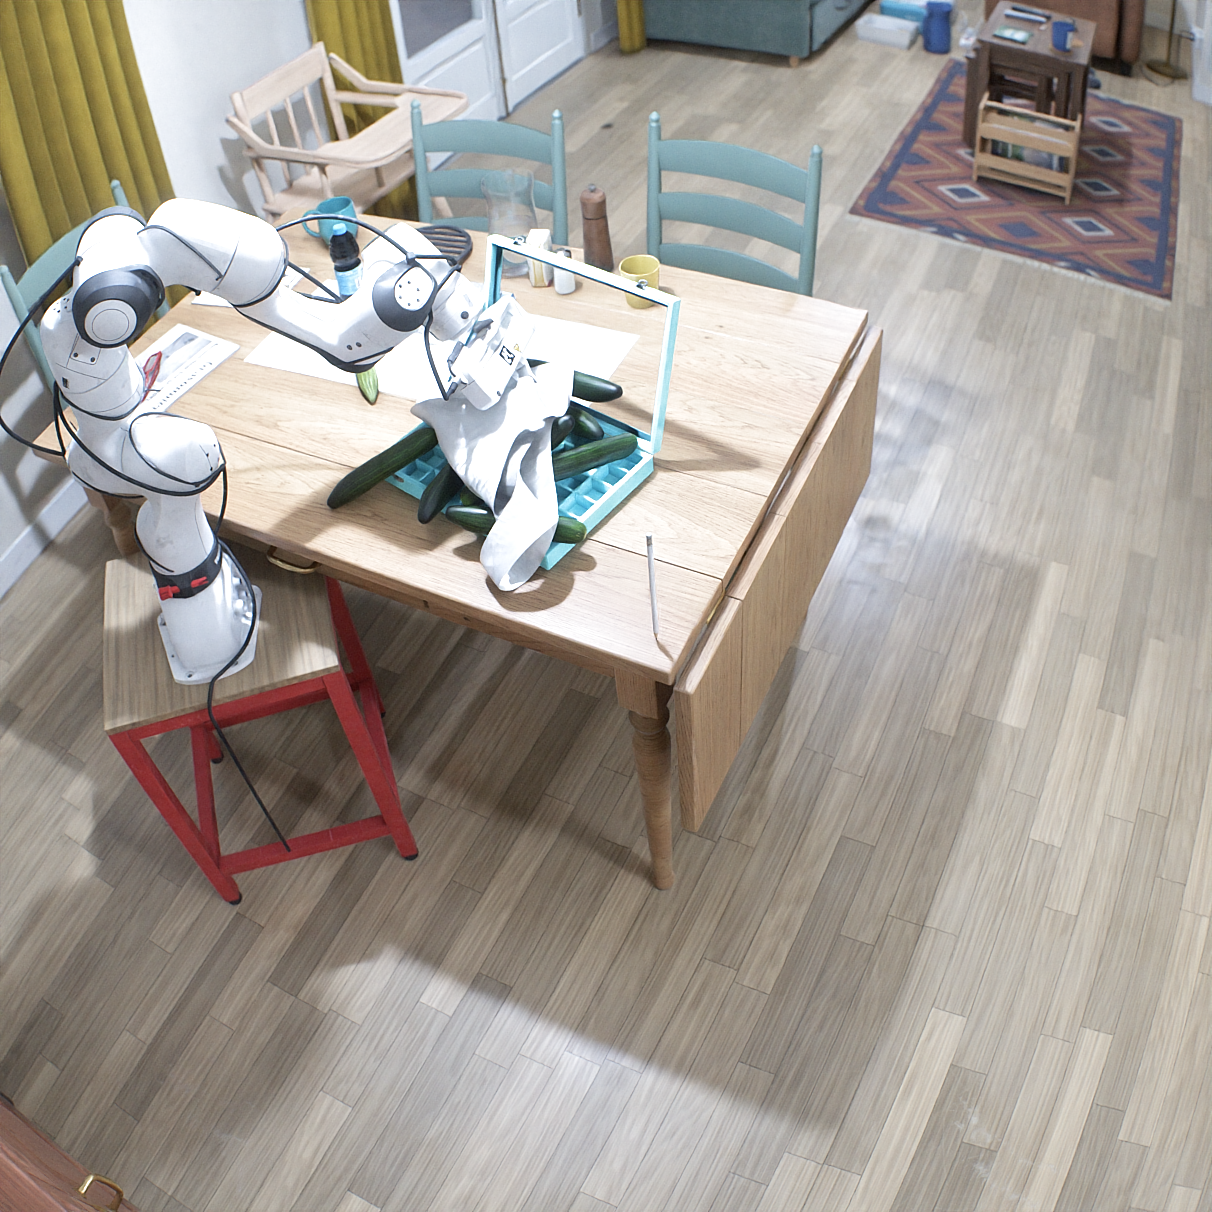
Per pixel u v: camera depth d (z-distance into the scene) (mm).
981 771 2175
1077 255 3403
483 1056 1848
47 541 2782
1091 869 2002
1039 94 3668
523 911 2041
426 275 1491
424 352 1932
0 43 1924
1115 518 2611
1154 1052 1731
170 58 2613
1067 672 2318
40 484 2715
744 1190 1657
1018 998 1845
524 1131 1750
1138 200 3672
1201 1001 1782
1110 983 1838
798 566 1824
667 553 1580
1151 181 3782
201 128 2838
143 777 1724
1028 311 3197
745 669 1686
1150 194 3707
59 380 1328
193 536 1613
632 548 1590
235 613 1703
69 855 2139
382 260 1476
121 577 1840
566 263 1619
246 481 1741
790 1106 1755
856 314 1935
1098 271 3340
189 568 1638
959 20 4970
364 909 2054
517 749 2284
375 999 1927
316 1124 1758
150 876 2106
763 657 1776
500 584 1545
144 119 2426
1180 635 2358
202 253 1261
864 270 3362
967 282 3306
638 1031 1870
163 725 1658
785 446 1712
